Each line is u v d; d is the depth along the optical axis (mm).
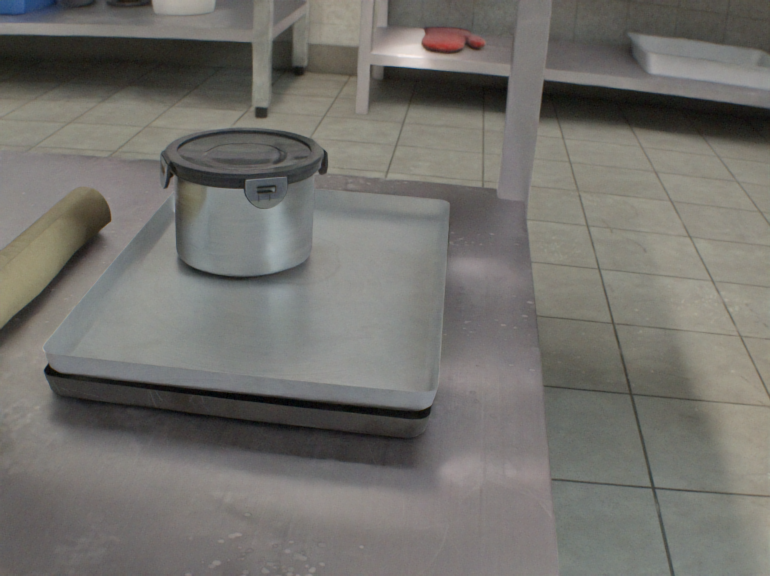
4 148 1943
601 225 1711
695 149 2253
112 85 2490
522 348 804
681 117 2552
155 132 2088
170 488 600
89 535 550
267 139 894
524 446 670
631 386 1186
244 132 904
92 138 2029
